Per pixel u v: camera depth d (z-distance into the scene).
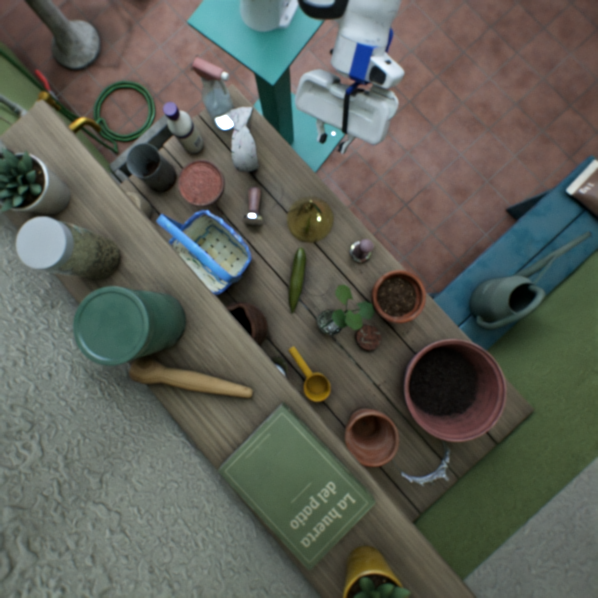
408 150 1.774
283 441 0.479
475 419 0.791
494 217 1.735
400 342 0.881
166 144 0.938
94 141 1.854
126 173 1.732
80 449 0.348
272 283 0.904
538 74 1.764
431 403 0.851
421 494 0.858
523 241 1.291
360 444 0.825
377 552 0.473
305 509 0.472
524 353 1.108
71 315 0.508
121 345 0.387
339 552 0.486
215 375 0.508
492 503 0.745
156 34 1.871
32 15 1.910
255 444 0.480
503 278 1.176
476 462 0.857
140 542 0.327
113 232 0.527
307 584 0.501
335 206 0.907
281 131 1.570
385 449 0.785
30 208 0.471
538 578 0.566
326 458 0.475
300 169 0.917
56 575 0.251
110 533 0.309
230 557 0.412
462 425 0.795
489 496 0.765
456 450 0.860
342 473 0.473
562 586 0.533
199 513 0.423
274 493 0.475
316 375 0.882
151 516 0.360
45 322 0.448
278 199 0.915
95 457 0.356
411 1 1.816
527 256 1.288
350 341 0.887
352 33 0.536
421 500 0.858
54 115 0.542
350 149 1.788
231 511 0.480
